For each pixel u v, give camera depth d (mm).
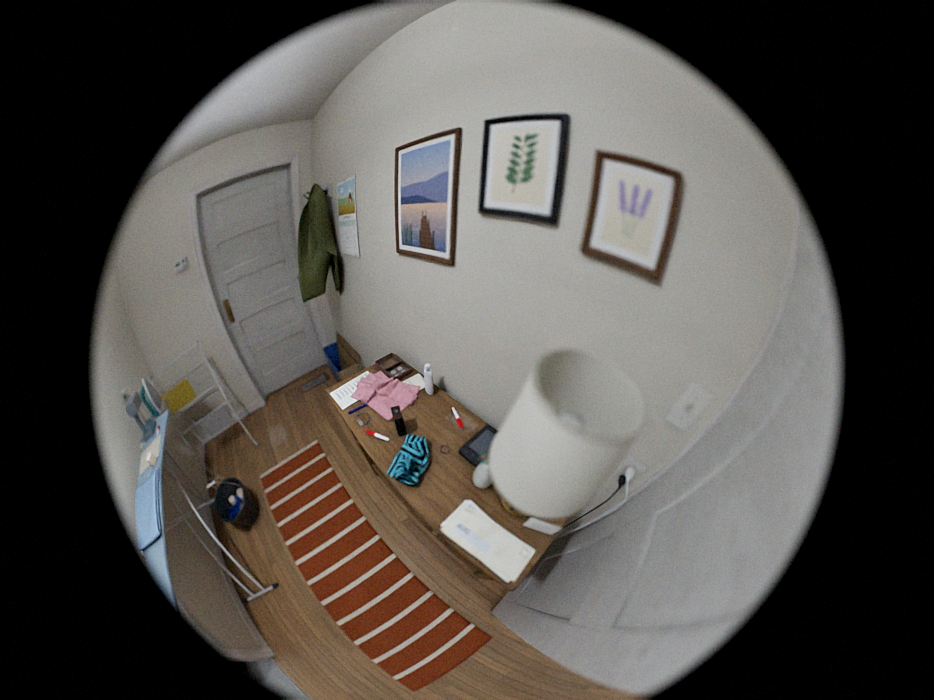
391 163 564
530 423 308
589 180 284
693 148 108
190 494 601
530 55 133
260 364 1608
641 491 449
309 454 1395
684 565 144
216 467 1043
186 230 498
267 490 1084
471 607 765
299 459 1344
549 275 445
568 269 409
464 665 456
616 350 411
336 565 846
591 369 396
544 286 466
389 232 749
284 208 1149
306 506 1089
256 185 838
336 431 1598
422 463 642
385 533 1072
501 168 372
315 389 1921
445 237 578
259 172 772
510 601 678
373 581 823
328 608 612
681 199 188
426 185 522
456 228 545
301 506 1079
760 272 125
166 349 673
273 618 391
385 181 628
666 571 171
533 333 544
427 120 392
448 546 931
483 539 492
